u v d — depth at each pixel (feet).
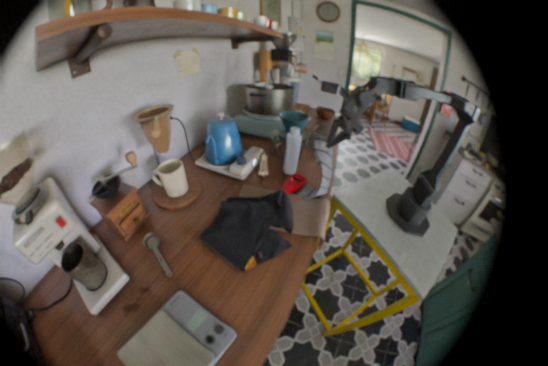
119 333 0.804
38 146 0.858
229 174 2.010
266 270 1.203
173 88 1.951
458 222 3.455
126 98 1.485
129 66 1.353
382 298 2.955
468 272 1.185
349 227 4.750
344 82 5.525
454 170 3.118
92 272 0.902
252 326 0.905
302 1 4.227
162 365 0.644
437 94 0.701
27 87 0.596
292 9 3.877
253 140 2.762
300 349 2.541
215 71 2.455
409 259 1.132
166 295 1.067
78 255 0.971
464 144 2.744
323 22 4.445
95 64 1.050
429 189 1.189
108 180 1.297
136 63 1.402
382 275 3.408
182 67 1.922
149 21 0.781
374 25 5.659
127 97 1.490
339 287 3.454
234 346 0.810
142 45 1.351
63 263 0.812
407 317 2.344
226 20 1.250
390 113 12.446
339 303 3.158
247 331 0.882
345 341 2.457
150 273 1.194
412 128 10.953
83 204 1.397
